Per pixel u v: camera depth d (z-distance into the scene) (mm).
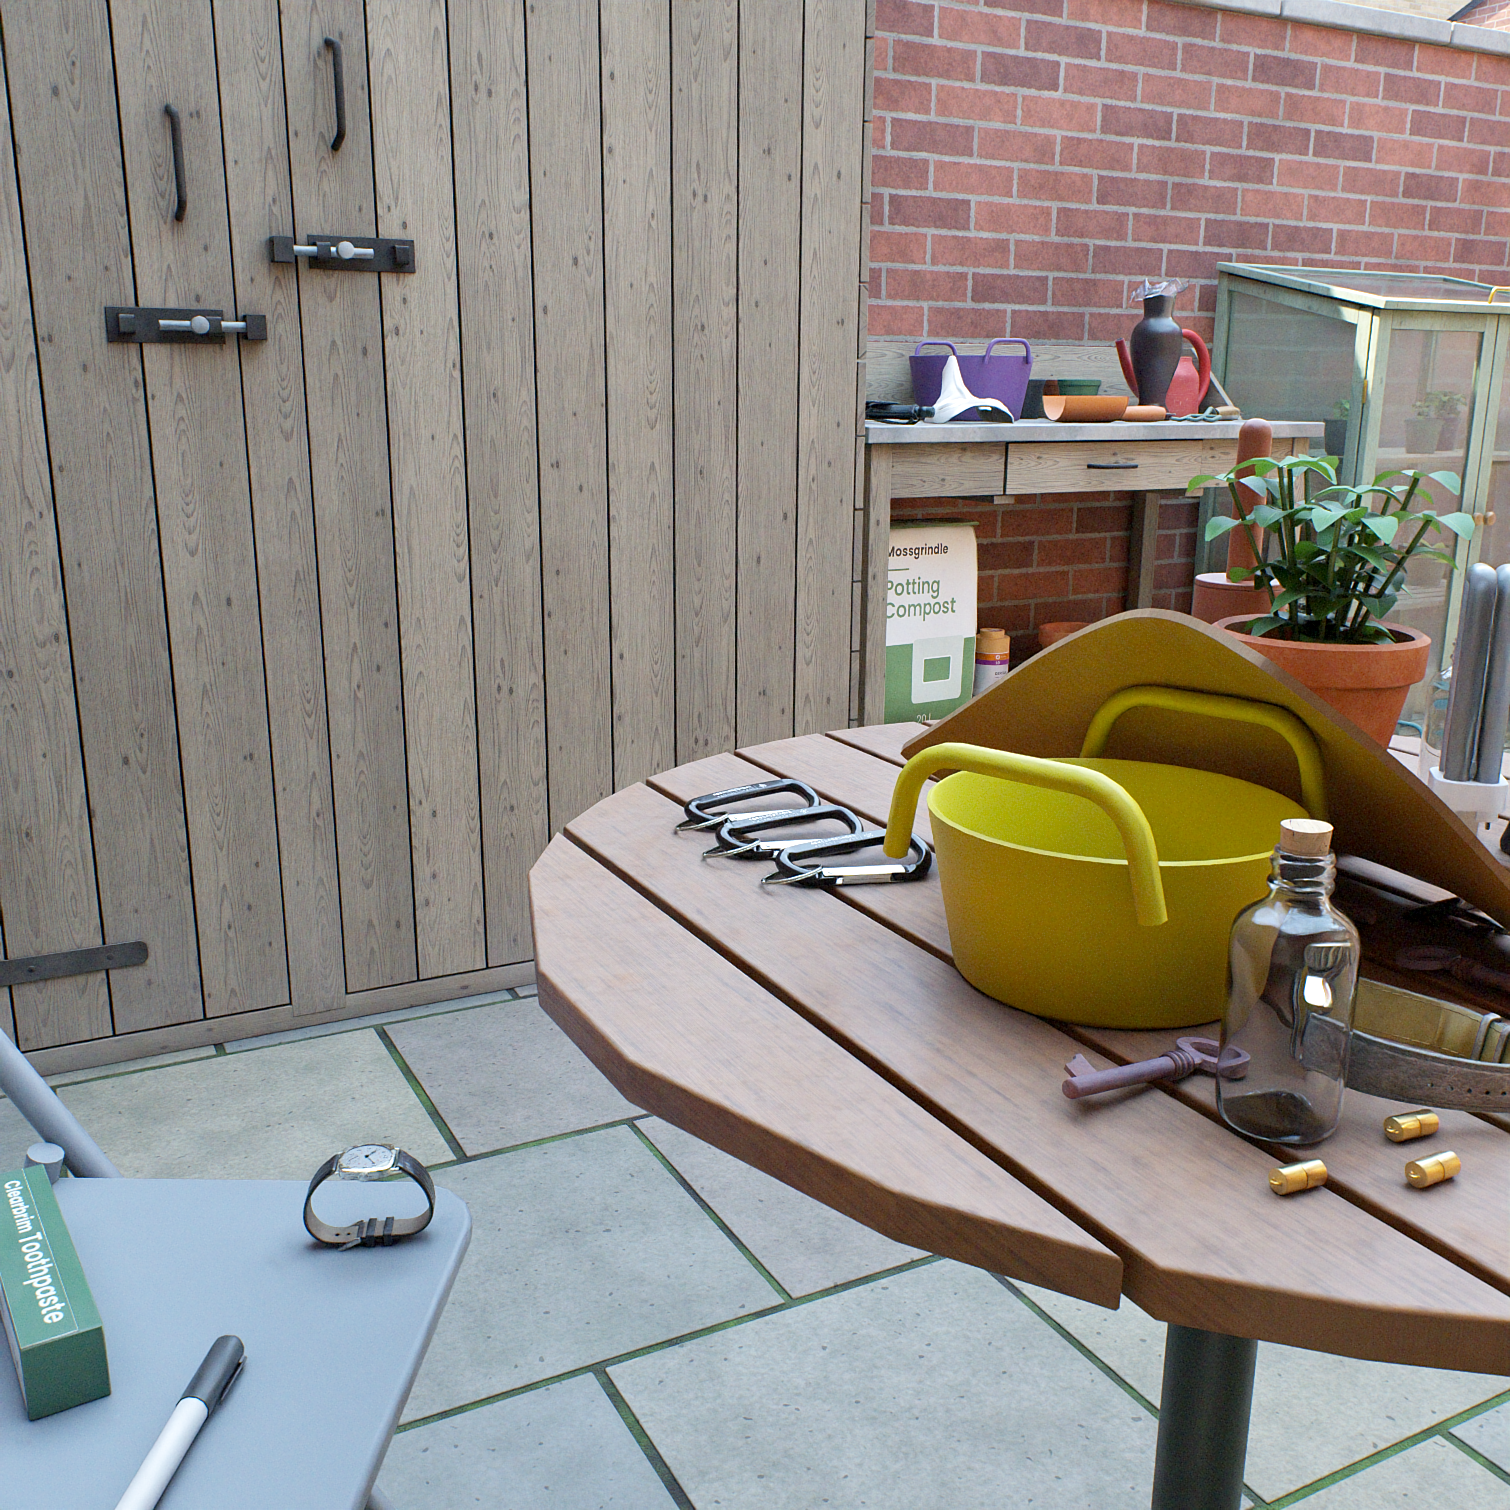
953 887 571
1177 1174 446
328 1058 2121
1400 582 812
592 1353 1481
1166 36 3334
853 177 2325
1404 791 553
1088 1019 544
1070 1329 1525
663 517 2305
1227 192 3518
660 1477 1318
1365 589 831
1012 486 2803
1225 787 626
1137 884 496
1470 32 3742
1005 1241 420
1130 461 2924
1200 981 537
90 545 1930
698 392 2284
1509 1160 455
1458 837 538
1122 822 493
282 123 1923
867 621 2719
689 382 2274
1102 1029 546
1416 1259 403
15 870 1978
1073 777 503
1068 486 2866
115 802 2018
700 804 798
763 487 2375
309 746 2126
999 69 3152
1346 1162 453
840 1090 497
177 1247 865
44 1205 832
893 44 3023
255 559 2043
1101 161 3328
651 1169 1828
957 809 625
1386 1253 406
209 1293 822
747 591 2405
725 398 2308
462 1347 1489
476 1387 1430
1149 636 615
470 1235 891
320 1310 807
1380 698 807
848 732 1008
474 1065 2102
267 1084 2041
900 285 3158
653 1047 528
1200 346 3337
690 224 2216
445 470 2127
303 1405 732
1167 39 3337
